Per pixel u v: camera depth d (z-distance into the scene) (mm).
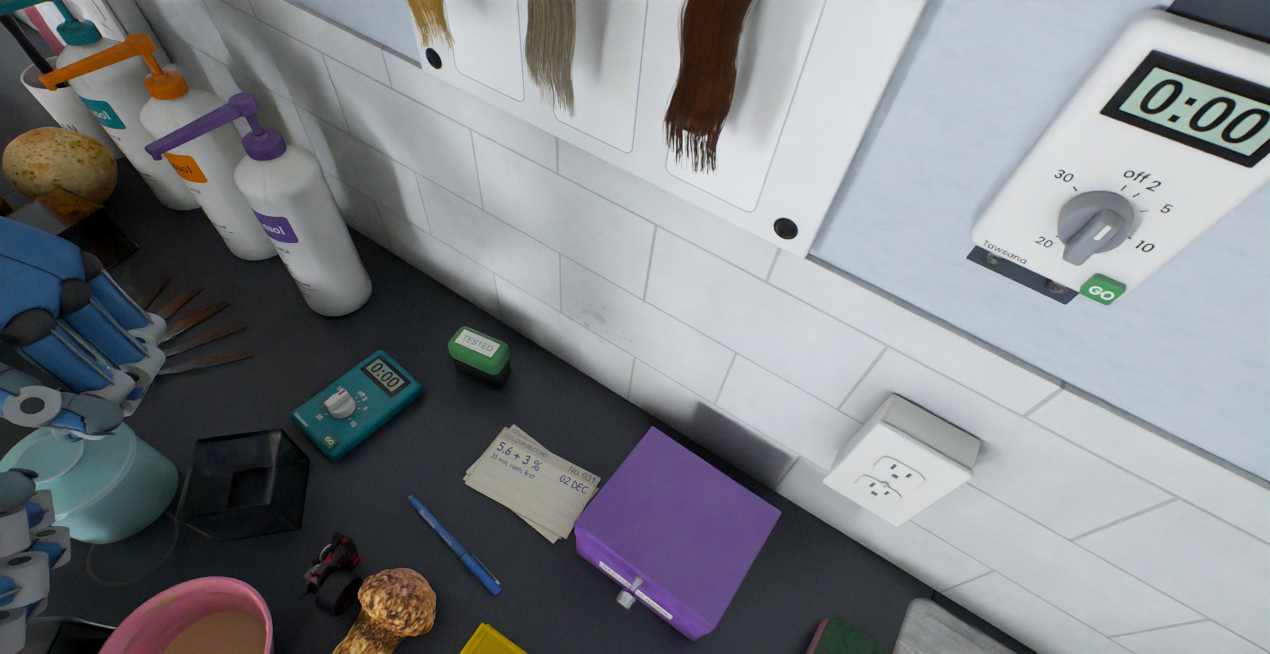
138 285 736
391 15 487
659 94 369
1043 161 265
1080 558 450
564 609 559
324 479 611
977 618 591
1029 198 278
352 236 823
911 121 310
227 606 513
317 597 505
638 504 532
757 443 605
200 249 781
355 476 617
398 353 714
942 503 500
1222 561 378
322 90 619
